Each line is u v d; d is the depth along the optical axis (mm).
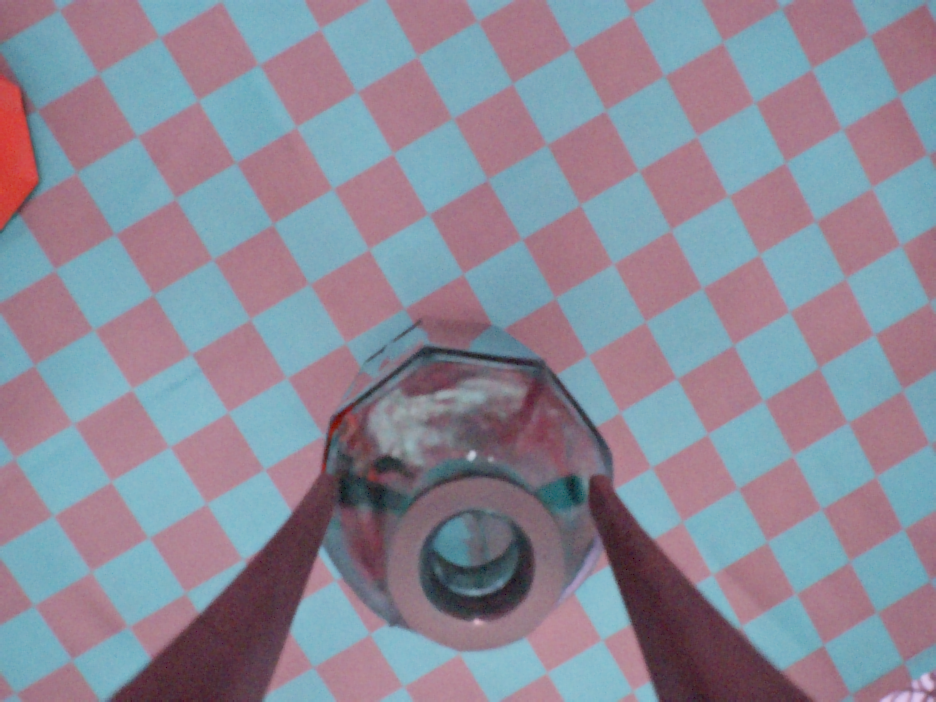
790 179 282
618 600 293
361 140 271
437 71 270
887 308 289
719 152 279
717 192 281
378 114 270
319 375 278
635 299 283
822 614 299
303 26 266
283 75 267
